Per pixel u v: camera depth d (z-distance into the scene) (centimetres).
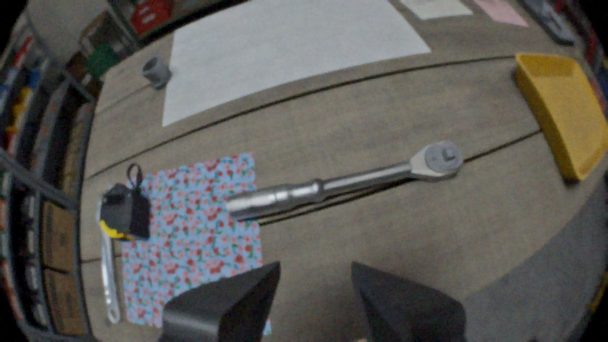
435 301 6.8
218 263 26.4
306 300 23.9
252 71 36.4
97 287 26.7
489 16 37.0
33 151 95.2
